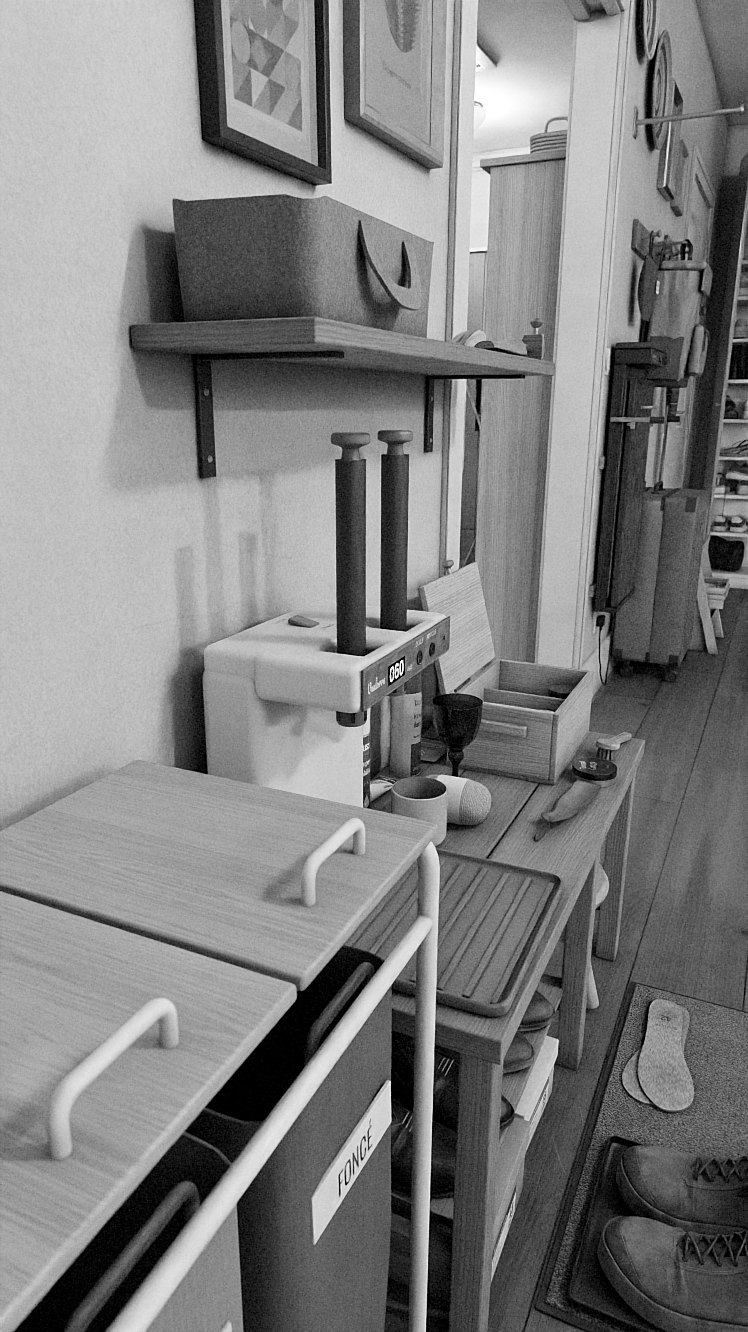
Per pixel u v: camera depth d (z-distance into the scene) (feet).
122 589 2.842
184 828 2.329
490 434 9.635
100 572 2.739
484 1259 3.139
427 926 2.469
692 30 11.439
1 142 2.213
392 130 3.950
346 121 3.743
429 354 3.199
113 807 2.449
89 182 2.493
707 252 15.792
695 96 12.393
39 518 2.487
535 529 9.705
